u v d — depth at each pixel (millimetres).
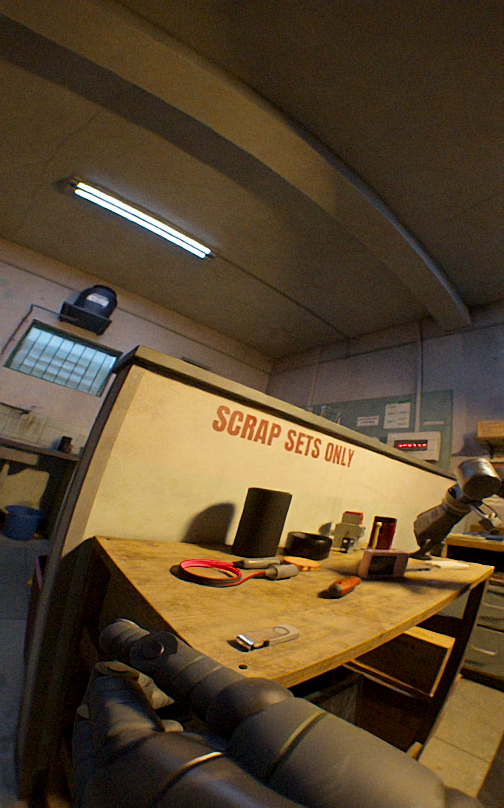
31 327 2315
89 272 2571
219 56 673
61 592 366
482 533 1273
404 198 1327
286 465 689
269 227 1785
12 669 531
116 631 77
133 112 976
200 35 578
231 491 590
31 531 1743
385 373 2552
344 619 249
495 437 1481
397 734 431
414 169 1121
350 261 1973
